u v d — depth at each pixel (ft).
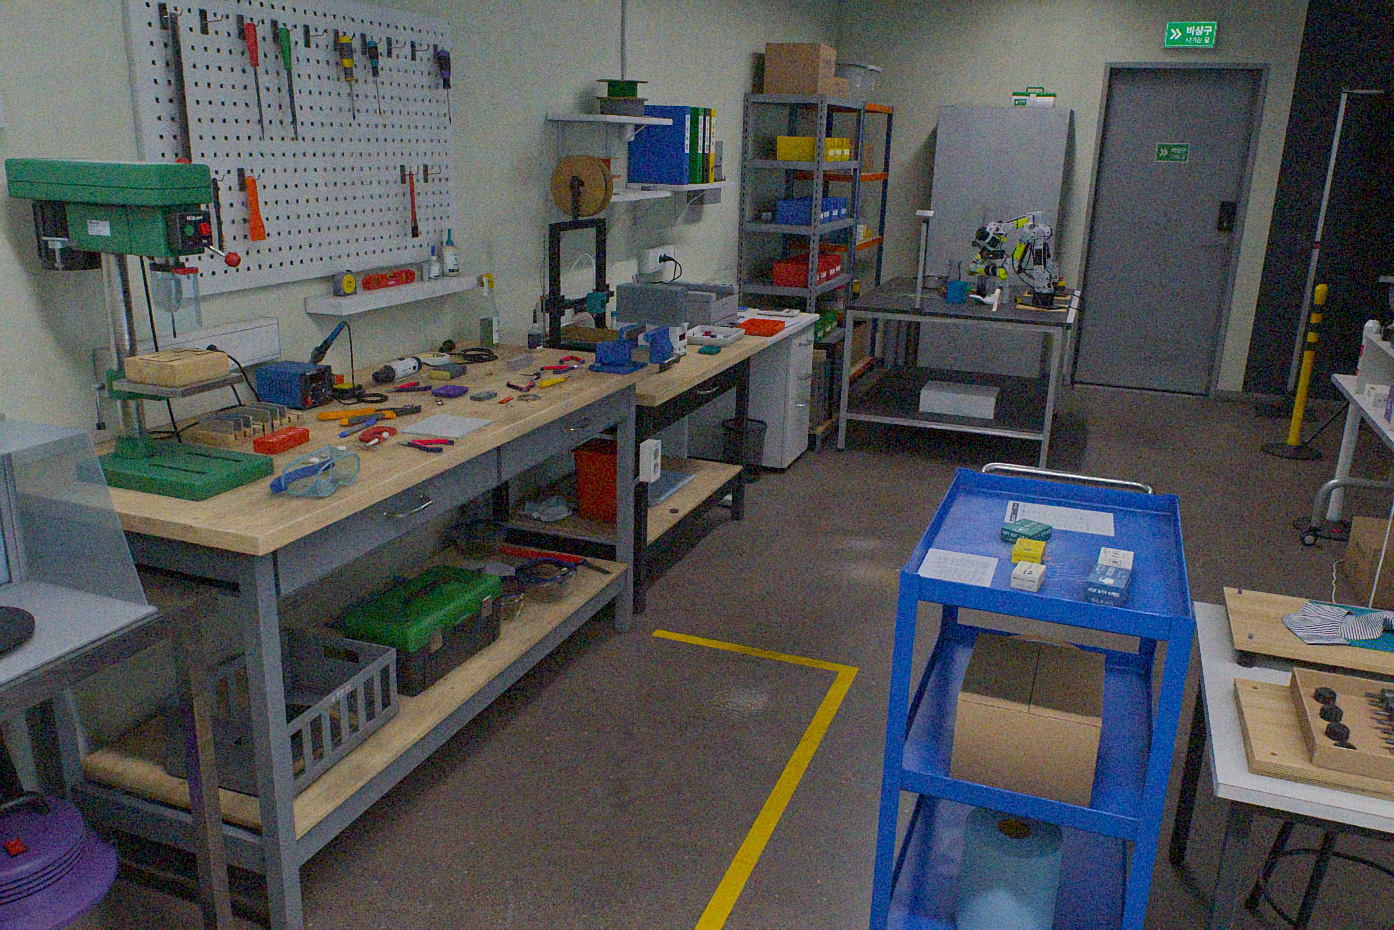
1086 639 12.118
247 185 8.577
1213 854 8.472
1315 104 22.011
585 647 11.560
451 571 9.767
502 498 12.666
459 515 12.419
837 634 12.049
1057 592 6.231
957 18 23.929
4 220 6.928
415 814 8.658
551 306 11.855
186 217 6.455
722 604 12.731
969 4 23.775
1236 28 22.157
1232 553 14.863
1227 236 23.491
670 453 16.206
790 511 15.990
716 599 12.864
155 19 7.702
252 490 6.872
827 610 12.657
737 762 9.518
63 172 6.460
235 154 8.546
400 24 10.223
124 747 7.969
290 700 8.618
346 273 9.675
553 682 10.803
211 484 6.707
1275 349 23.378
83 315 7.548
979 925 6.825
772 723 10.172
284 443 7.710
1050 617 5.858
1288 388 22.839
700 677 10.995
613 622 12.173
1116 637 12.191
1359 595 13.438
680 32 16.527
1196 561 14.532
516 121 12.487
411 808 8.732
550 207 13.478
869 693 10.781
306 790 7.522
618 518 11.579
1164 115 23.331
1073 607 5.801
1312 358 19.427
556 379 10.024
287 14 8.871
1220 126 23.018
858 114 21.763
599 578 11.264
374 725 8.227
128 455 7.043
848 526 15.442
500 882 7.905
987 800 6.255
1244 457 19.585
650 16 15.467
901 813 8.867
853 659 11.479
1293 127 22.243
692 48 17.042
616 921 7.550
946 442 19.958
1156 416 22.409
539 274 13.434
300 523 6.420
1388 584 13.134
